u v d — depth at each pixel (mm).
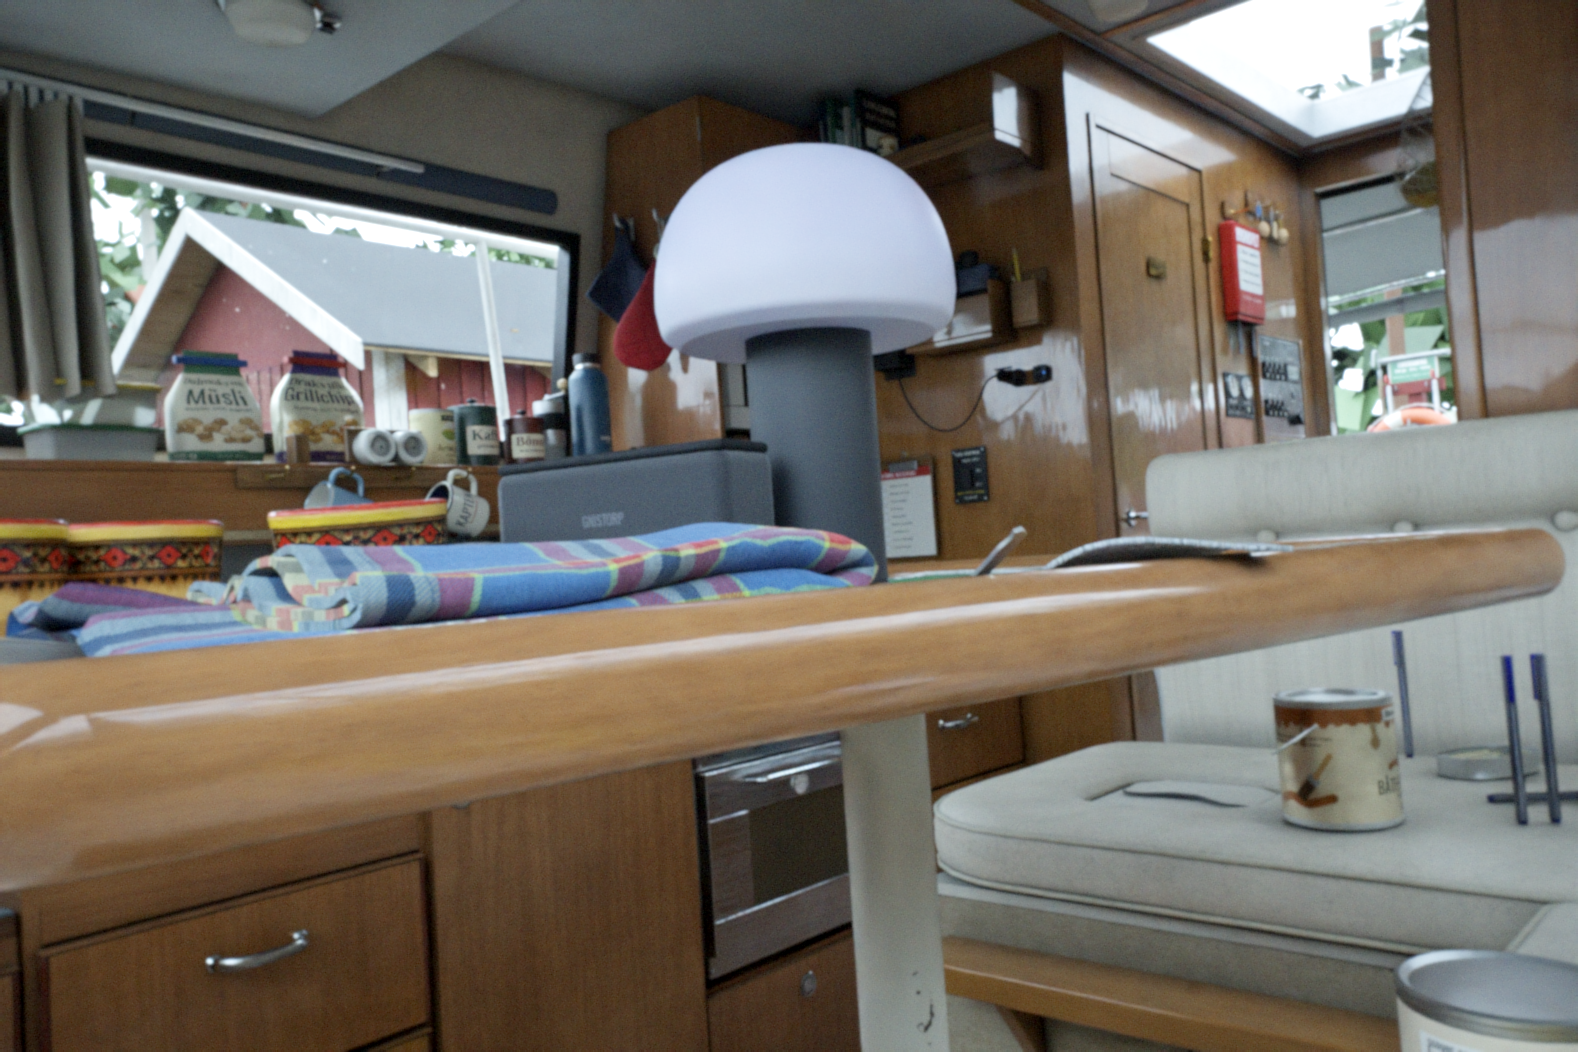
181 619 438
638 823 1894
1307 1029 1028
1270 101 3239
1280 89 3299
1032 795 1412
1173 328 2975
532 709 342
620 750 365
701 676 381
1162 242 2963
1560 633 1433
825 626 419
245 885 1470
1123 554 591
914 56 2720
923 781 848
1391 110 3347
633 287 2760
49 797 268
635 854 1885
